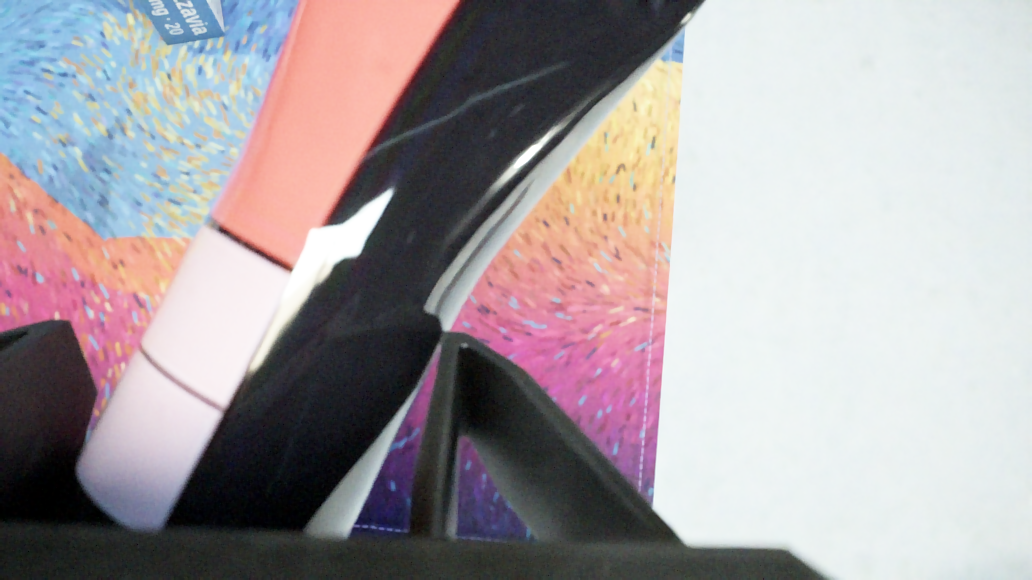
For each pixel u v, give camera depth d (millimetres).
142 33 308
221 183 298
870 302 308
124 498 98
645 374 295
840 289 308
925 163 322
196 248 105
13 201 291
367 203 99
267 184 101
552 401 96
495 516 280
